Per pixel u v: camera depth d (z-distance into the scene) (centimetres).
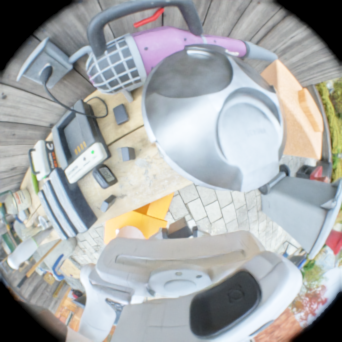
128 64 12.9
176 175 34.8
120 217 54.5
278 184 89.3
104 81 13.9
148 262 9.6
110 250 10.7
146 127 5.1
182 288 7.2
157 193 35.5
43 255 41.3
